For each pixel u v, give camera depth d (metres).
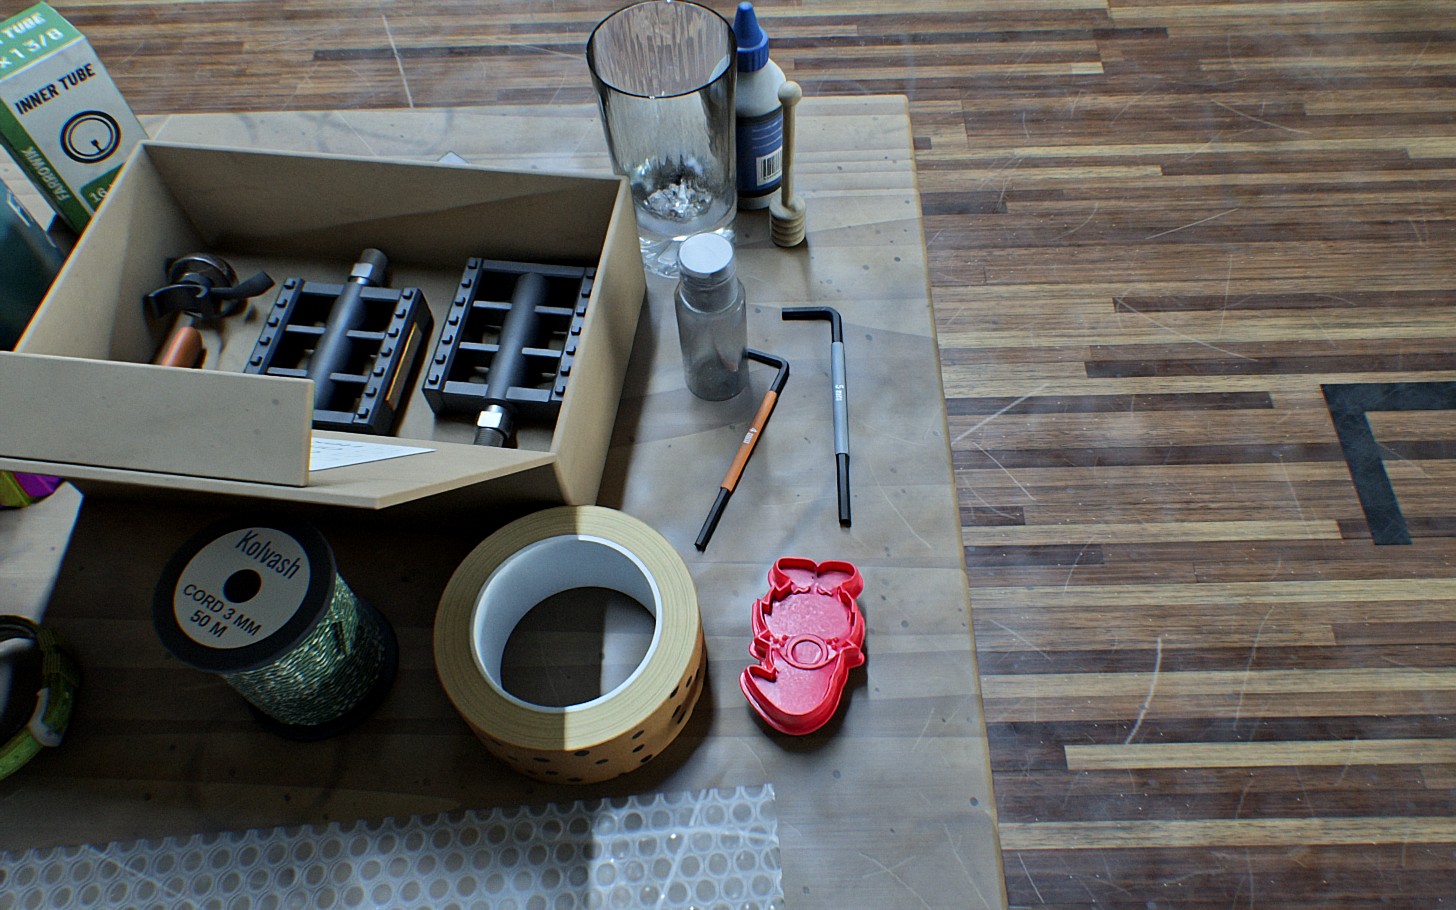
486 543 0.493
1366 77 1.958
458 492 0.510
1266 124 1.902
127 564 0.548
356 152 0.696
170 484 0.301
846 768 0.486
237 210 0.619
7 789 0.491
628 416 0.587
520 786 0.486
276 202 0.609
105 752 0.498
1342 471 1.541
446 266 0.637
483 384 0.567
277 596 0.437
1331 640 1.412
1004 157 1.875
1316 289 1.711
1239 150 1.871
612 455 0.574
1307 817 1.299
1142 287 1.721
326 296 0.601
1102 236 1.778
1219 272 1.733
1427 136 1.878
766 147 0.620
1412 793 1.310
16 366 0.303
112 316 0.572
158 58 2.063
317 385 0.568
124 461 0.302
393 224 0.612
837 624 0.497
